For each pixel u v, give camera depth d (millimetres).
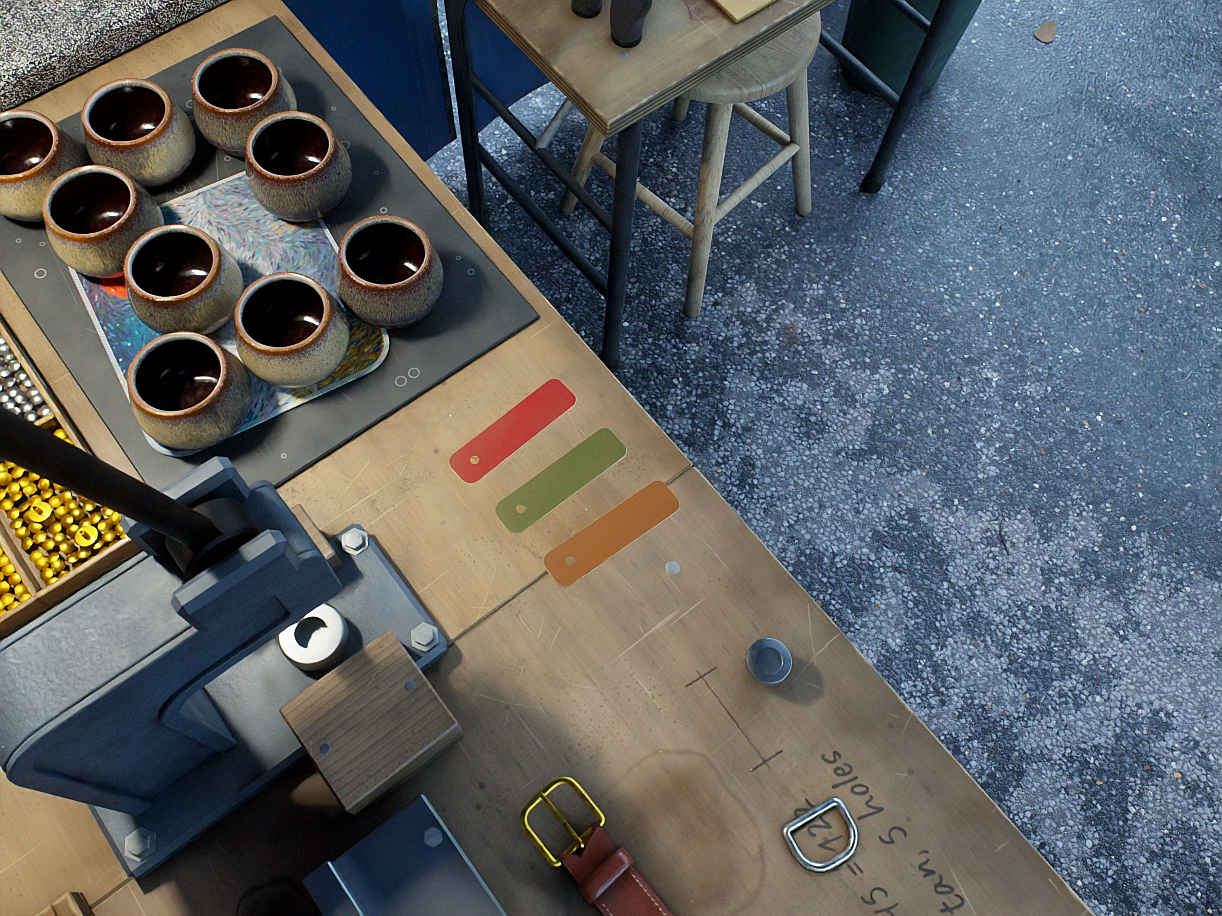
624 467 750
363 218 825
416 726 625
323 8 1495
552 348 788
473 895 607
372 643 644
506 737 669
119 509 407
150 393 736
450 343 782
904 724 682
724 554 725
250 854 636
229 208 821
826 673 693
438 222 826
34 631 487
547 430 759
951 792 665
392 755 617
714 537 730
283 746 645
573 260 1605
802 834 652
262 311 763
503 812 650
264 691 658
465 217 834
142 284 768
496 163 1670
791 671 693
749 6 1150
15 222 812
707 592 713
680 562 722
